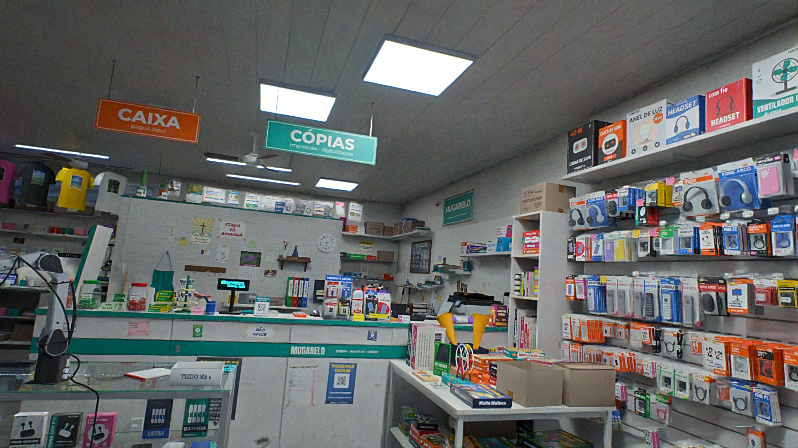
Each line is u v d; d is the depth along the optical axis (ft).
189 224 16.478
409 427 10.160
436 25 8.240
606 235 9.936
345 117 13.519
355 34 8.757
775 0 6.883
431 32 8.486
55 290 4.877
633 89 10.250
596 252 10.326
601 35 8.170
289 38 9.095
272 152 18.238
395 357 11.125
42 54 10.686
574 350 10.421
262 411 10.046
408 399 11.131
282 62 10.180
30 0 8.405
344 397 10.639
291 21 8.463
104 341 9.219
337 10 7.997
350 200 28.206
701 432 8.006
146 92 12.646
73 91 12.991
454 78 10.085
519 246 12.362
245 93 12.181
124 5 8.340
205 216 16.675
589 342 10.904
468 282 18.530
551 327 10.935
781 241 6.616
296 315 10.739
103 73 11.541
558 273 11.144
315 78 10.900
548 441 8.399
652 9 7.318
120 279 15.621
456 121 13.131
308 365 10.447
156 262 16.022
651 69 9.267
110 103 10.638
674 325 8.791
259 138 16.376
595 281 10.113
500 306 12.181
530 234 11.685
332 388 10.570
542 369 8.419
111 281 15.530
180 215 16.411
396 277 28.604
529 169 15.181
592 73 9.623
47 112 15.148
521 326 11.576
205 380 5.164
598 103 11.139
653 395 9.025
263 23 8.605
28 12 8.836
